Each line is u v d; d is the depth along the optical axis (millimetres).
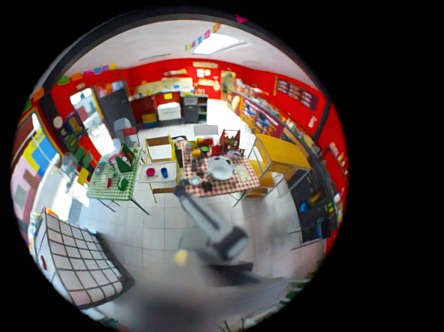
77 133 1402
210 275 337
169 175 1055
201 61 2960
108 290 381
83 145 1731
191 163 1148
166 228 1433
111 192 1011
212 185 968
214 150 978
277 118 1461
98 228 1401
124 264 1044
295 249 656
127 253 1173
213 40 957
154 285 50
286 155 794
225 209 1514
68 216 1481
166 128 3066
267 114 1789
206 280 76
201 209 471
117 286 538
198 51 2169
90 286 253
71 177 2340
